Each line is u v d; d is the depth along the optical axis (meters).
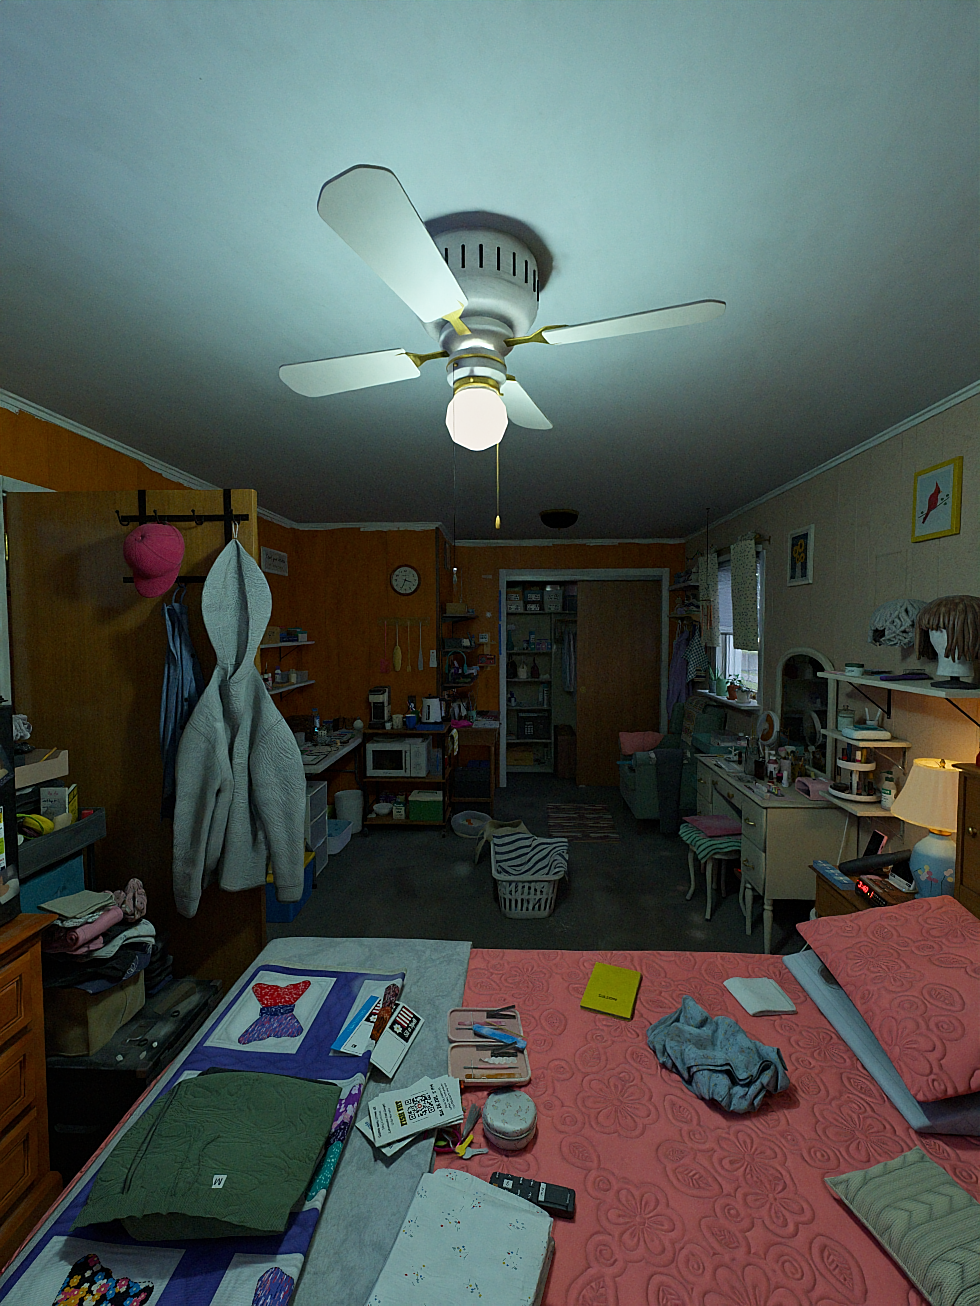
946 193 1.053
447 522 4.401
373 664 4.471
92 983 1.554
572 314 1.460
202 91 0.849
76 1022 1.569
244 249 1.206
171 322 1.495
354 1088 1.116
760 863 2.594
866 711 2.365
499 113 0.887
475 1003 1.471
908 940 1.433
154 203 1.074
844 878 2.025
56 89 0.846
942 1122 1.081
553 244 1.192
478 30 0.763
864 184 1.031
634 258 1.238
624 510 3.955
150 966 1.817
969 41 0.779
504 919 2.972
